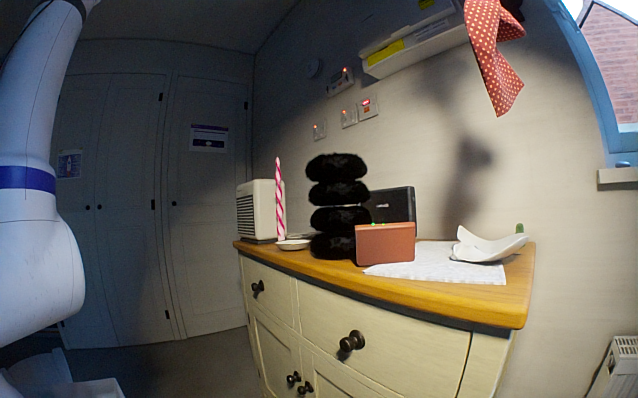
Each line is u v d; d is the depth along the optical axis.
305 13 1.087
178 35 1.239
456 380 0.202
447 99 0.545
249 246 0.699
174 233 1.371
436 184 0.604
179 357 1.097
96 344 0.901
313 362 0.461
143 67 1.168
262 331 0.732
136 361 0.932
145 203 1.252
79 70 0.829
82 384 0.153
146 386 0.749
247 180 1.713
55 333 0.773
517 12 0.292
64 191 0.868
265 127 1.521
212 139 1.547
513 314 0.151
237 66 1.648
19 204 0.101
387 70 0.662
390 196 0.643
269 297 0.628
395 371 0.280
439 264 0.328
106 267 1.050
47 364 0.478
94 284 0.978
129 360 0.917
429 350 0.239
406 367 0.265
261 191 0.720
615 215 0.204
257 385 0.945
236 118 1.657
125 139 1.150
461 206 0.546
